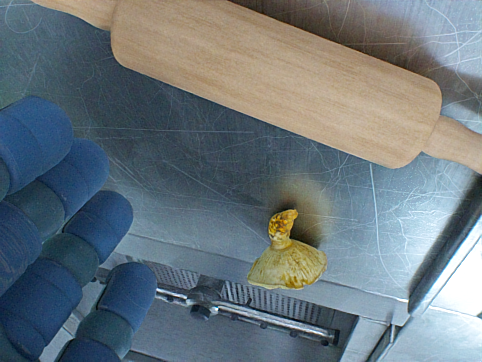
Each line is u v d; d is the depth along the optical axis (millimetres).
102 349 96
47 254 94
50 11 223
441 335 394
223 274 433
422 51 180
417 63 185
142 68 179
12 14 233
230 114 244
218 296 726
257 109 177
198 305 718
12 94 291
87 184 89
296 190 282
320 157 250
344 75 166
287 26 173
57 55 248
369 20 177
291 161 260
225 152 272
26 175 63
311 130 178
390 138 170
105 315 103
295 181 275
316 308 842
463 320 359
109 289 108
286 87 167
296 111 172
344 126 171
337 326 855
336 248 324
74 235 98
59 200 83
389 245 300
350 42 187
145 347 981
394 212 270
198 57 167
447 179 234
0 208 73
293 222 314
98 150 93
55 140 67
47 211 79
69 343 97
